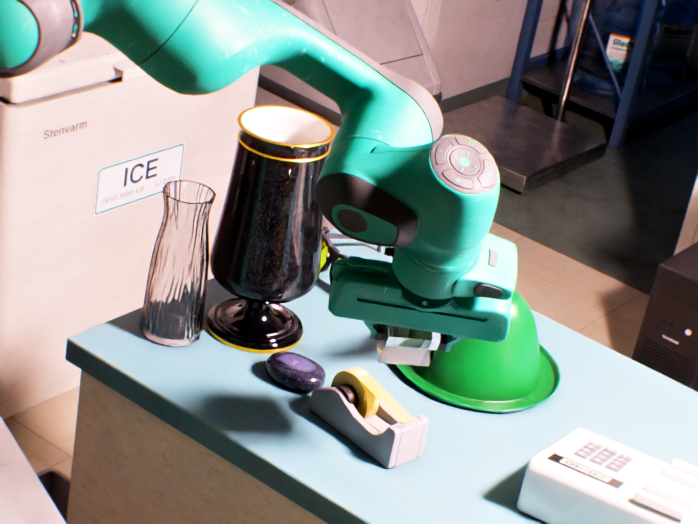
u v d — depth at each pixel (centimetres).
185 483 197.9
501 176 487.8
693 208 413.0
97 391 203.2
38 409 344.4
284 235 196.7
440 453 191.4
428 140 161.0
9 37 137.4
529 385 205.7
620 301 437.4
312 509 181.8
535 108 558.4
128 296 347.6
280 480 183.6
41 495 187.5
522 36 544.8
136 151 328.6
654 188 512.5
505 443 195.8
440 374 203.4
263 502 189.9
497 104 532.8
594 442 192.3
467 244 156.9
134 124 324.4
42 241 317.1
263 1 152.8
